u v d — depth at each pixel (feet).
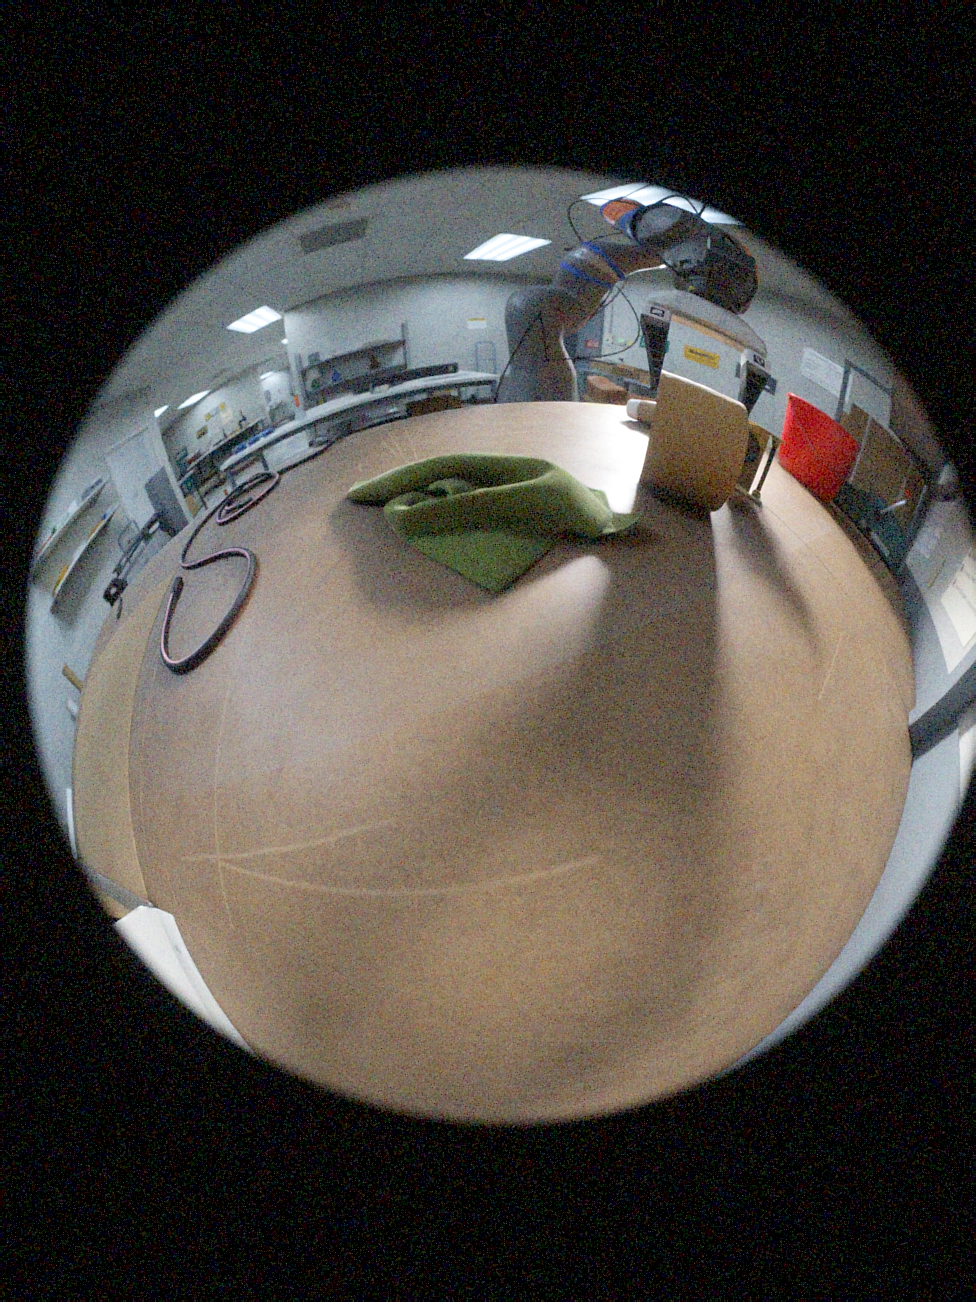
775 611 0.514
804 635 0.476
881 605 0.613
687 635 0.471
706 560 0.595
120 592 1.586
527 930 0.237
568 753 0.367
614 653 0.451
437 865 0.285
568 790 0.340
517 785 0.345
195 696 0.384
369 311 6.070
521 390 1.793
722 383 5.109
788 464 1.546
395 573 0.551
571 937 0.228
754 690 0.406
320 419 4.734
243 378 9.656
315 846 0.280
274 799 0.307
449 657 0.447
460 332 9.030
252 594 0.540
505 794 0.338
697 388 0.447
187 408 7.113
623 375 6.892
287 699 0.399
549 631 0.474
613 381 9.285
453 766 0.357
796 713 0.372
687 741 0.367
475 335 9.430
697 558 0.596
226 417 11.560
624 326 6.485
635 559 0.579
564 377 1.662
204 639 0.467
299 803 0.311
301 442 12.207
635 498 0.737
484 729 0.386
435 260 3.636
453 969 0.198
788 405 1.152
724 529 0.691
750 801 0.302
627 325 6.330
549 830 0.312
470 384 5.675
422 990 0.170
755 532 0.712
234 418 12.289
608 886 0.266
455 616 0.490
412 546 0.589
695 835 0.290
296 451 10.989
